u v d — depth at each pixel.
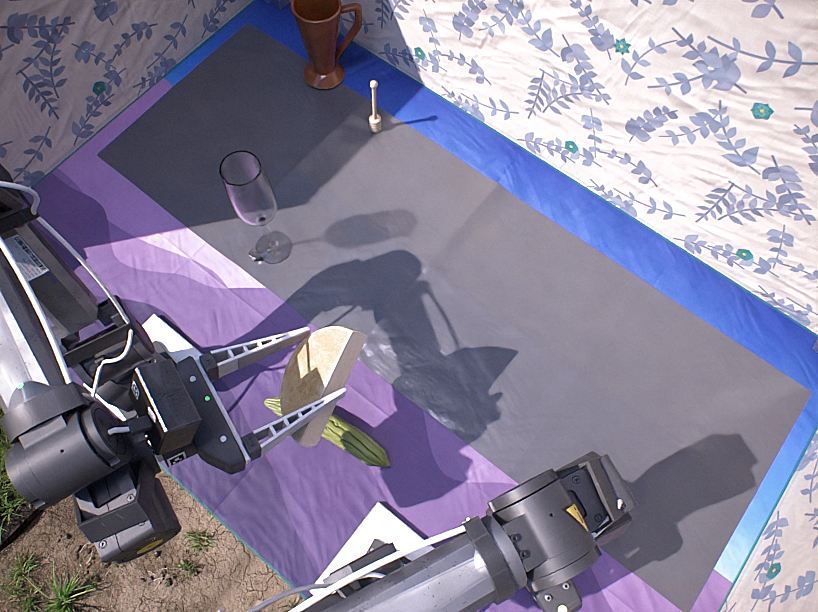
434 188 0.963
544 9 0.753
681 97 0.721
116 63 0.949
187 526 1.450
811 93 0.615
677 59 0.686
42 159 0.945
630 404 0.837
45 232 0.931
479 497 0.793
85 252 0.919
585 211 0.951
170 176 0.968
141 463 0.513
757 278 0.872
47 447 0.435
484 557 0.398
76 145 0.982
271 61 1.055
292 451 0.813
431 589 0.395
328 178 0.968
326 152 0.986
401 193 0.959
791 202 0.733
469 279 0.906
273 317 0.883
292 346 0.867
